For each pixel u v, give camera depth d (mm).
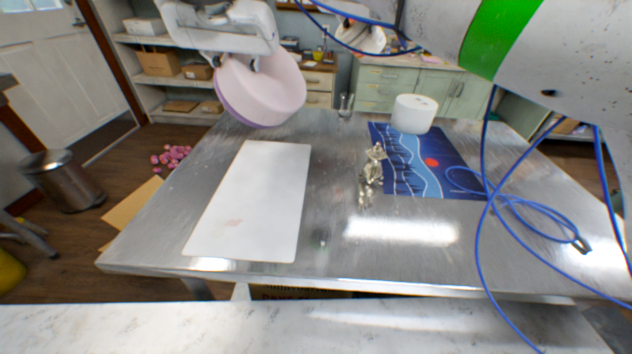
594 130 258
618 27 125
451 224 538
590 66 140
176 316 432
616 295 429
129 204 1307
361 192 603
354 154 736
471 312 468
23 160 1367
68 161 1418
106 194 1724
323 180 630
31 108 1568
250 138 773
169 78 2275
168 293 1220
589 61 139
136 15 2225
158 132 2426
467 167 717
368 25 569
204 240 463
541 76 162
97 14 1960
